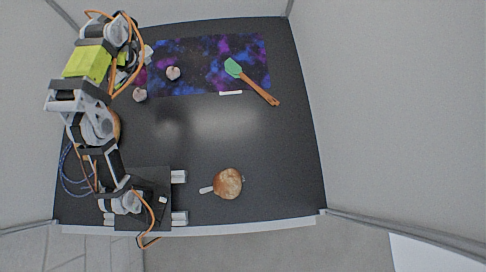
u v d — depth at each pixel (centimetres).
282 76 70.5
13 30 47.8
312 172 60.6
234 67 70.1
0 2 46.0
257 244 129.6
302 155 62.2
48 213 55.4
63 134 65.3
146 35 77.5
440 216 21.6
